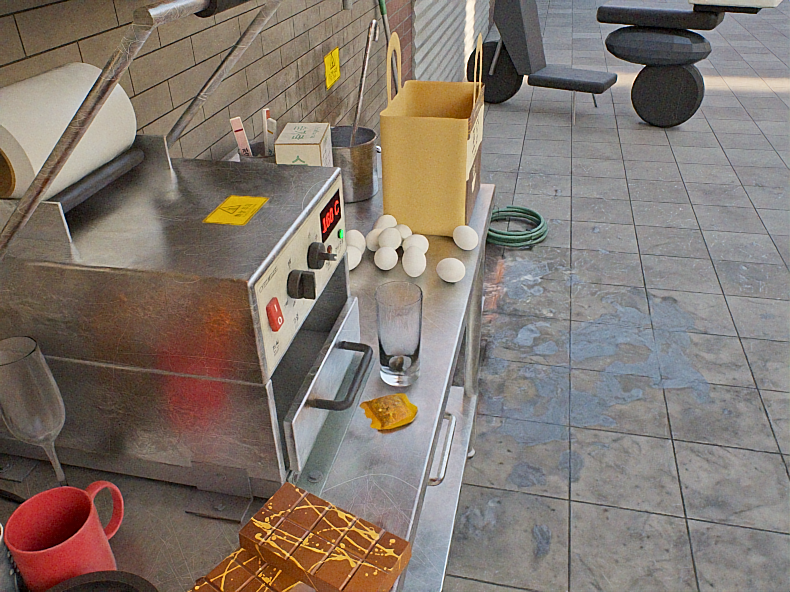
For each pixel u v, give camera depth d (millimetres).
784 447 1981
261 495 778
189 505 775
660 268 2896
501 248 3095
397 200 1329
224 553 722
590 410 2143
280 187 811
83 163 755
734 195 3519
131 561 717
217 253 670
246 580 607
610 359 2365
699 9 3968
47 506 686
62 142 555
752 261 2923
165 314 664
